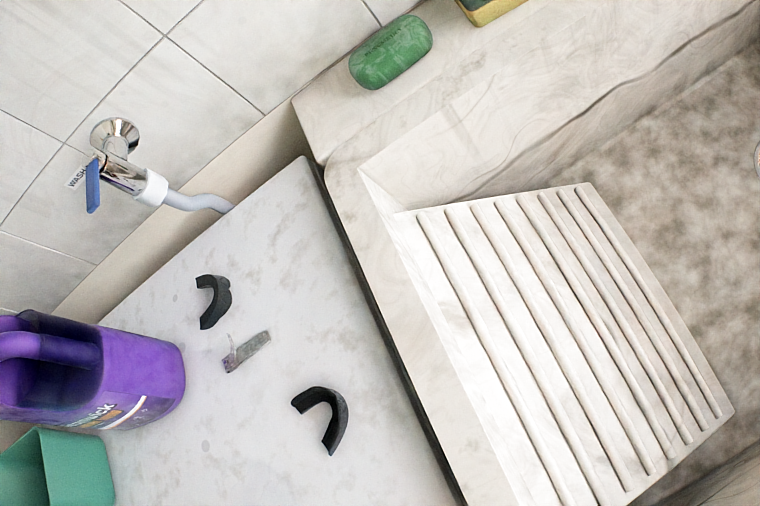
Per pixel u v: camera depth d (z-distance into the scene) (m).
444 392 0.356
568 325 0.443
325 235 0.483
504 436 0.366
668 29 0.447
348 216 0.440
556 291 0.458
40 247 0.523
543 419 0.383
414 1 0.472
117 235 0.571
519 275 0.457
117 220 0.551
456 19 0.454
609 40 0.432
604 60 0.455
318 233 0.488
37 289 0.578
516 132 0.502
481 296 0.441
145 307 0.580
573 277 0.475
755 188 0.490
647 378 0.435
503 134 0.496
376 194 0.459
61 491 0.449
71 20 0.337
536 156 0.555
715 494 0.351
